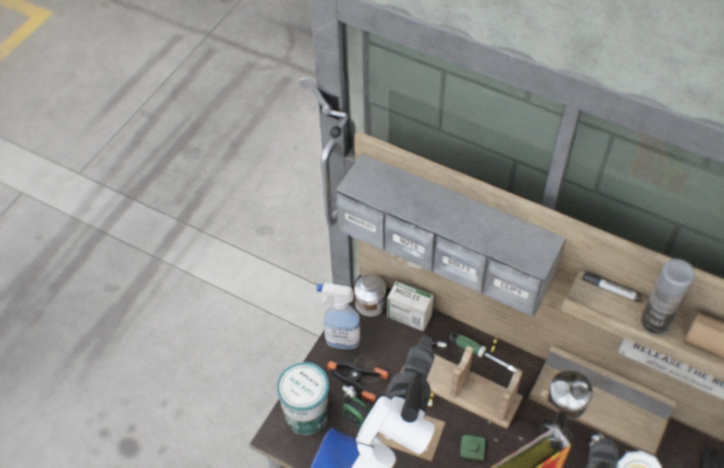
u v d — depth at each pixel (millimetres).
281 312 3574
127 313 3577
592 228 2001
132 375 3422
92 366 3445
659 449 2337
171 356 3467
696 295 1975
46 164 4016
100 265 3707
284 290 3632
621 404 2390
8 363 3455
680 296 1878
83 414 3334
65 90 4273
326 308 3583
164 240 3776
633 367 2301
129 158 4032
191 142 4082
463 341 2488
